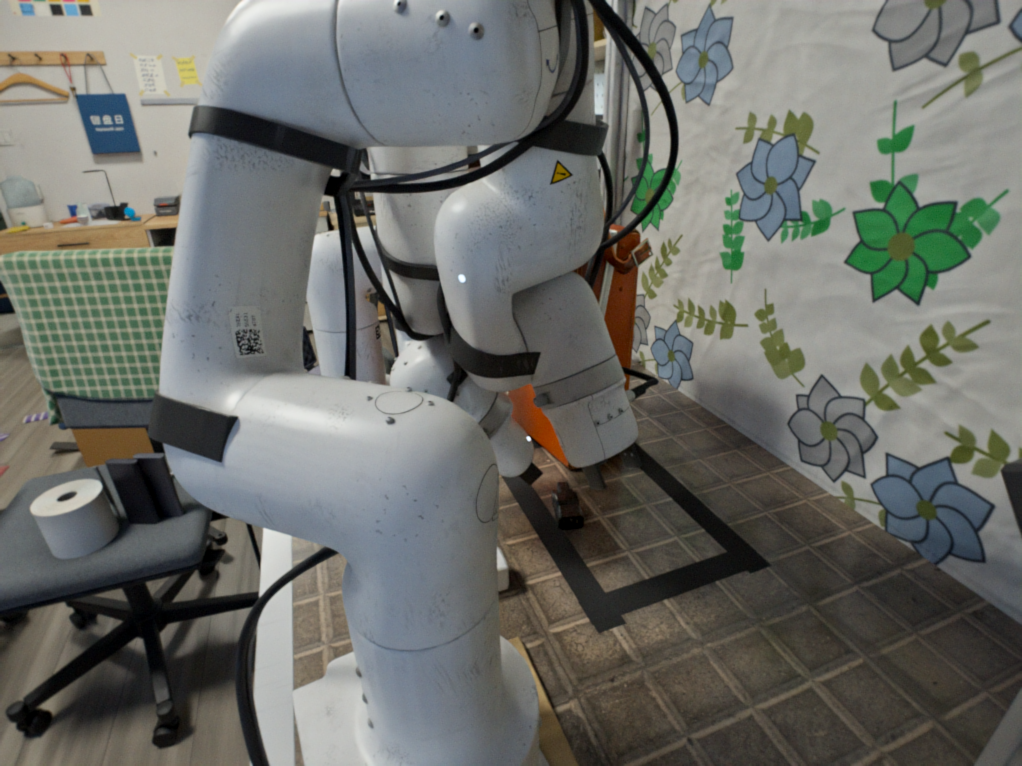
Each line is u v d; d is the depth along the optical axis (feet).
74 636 4.869
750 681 1.386
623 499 2.079
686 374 2.831
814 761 1.202
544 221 1.158
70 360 4.408
